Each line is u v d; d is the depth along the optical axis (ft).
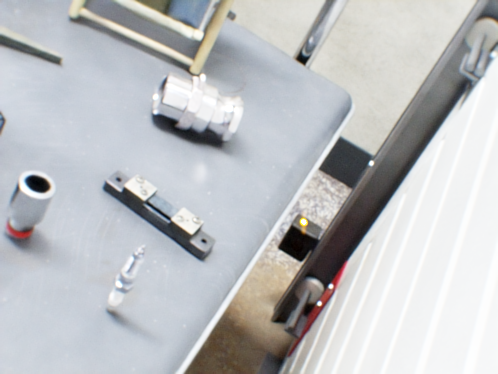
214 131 4.139
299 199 7.078
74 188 3.716
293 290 6.052
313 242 5.899
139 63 4.351
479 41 4.938
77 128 3.933
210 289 3.659
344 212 5.699
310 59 4.983
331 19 4.868
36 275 3.384
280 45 7.021
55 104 3.977
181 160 4.045
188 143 4.127
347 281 5.328
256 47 4.775
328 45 6.921
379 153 5.477
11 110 3.859
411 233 4.250
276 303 6.330
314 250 5.943
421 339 3.005
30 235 3.488
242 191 4.064
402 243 4.334
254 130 4.351
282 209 4.148
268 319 6.215
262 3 6.911
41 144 3.800
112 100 4.123
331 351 4.509
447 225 3.608
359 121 7.125
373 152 7.209
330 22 4.878
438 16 6.611
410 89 6.905
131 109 4.135
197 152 4.112
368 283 4.615
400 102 6.971
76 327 3.309
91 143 3.908
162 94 4.174
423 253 3.758
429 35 6.689
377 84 6.956
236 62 4.630
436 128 5.302
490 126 3.902
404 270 3.917
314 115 4.595
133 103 4.167
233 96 4.165
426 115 5.358
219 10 4.341
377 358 3.461
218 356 5.872
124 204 3.760
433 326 2.990
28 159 3.723
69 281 3.423
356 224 5.794
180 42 4.567
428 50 6.739
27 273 3.375
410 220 4.471
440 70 5.146
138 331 3.401
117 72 4.262
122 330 3.379
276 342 6.116
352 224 5.802
